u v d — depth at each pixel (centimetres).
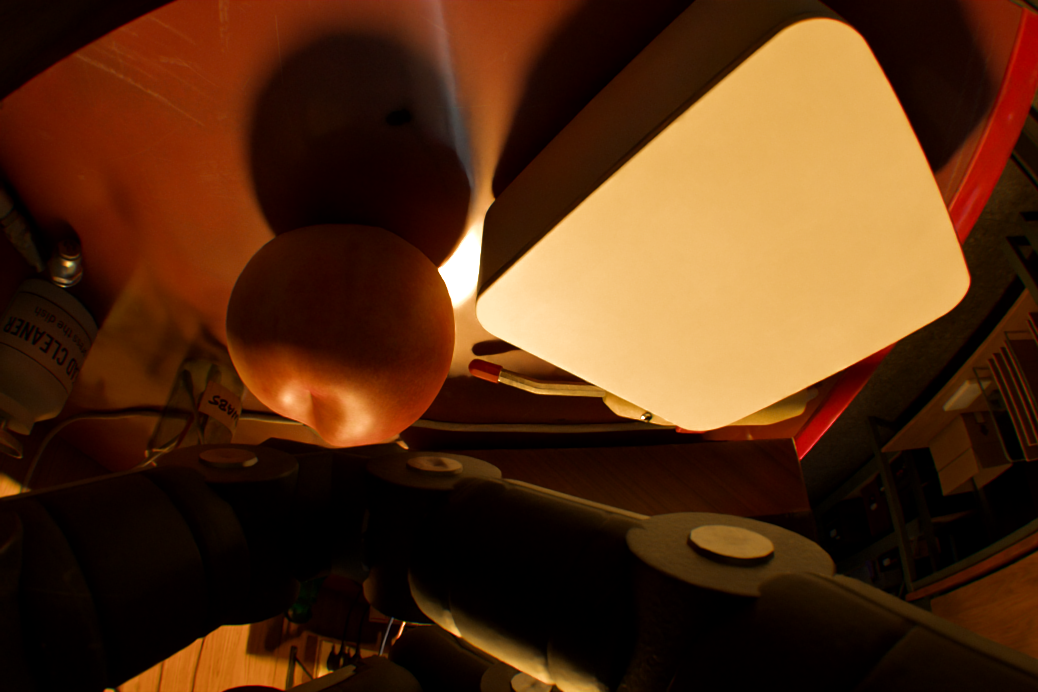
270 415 31.9
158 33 11.7
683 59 10.0
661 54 10.9
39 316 19.9
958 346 152.6
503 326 15.4
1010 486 271.1
